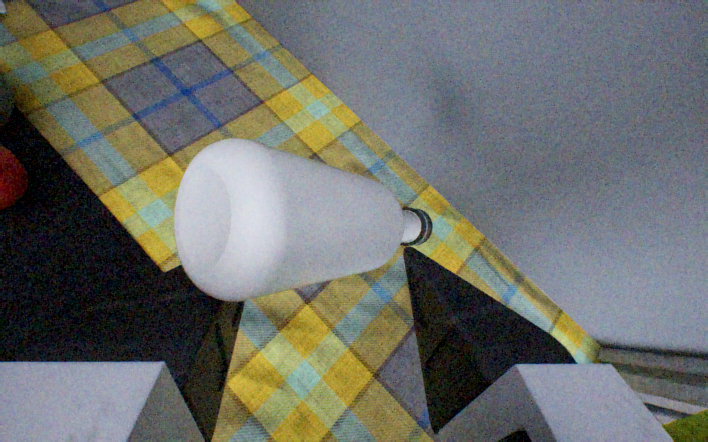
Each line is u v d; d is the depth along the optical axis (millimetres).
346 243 70
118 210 224
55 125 236
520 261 269
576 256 219
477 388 58
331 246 65
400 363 227
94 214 217
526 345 64
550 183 194
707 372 189
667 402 199
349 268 79
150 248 219
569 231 209
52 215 211
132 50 276
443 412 70
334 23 239
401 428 211
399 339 233
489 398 55
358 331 229
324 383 211
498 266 275
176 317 54
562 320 269
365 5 206
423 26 185
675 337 204
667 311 195
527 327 71
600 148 159
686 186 142
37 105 239
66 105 244
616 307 224
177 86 272
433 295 82
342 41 246
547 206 208
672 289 182
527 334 68
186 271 60
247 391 200
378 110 272
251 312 218
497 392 53
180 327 52
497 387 53
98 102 251
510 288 269
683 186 143
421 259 101
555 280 253
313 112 294
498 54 164
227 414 193
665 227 161
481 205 257
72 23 273
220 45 299
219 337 63
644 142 143
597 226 190
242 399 198
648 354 228
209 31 303
